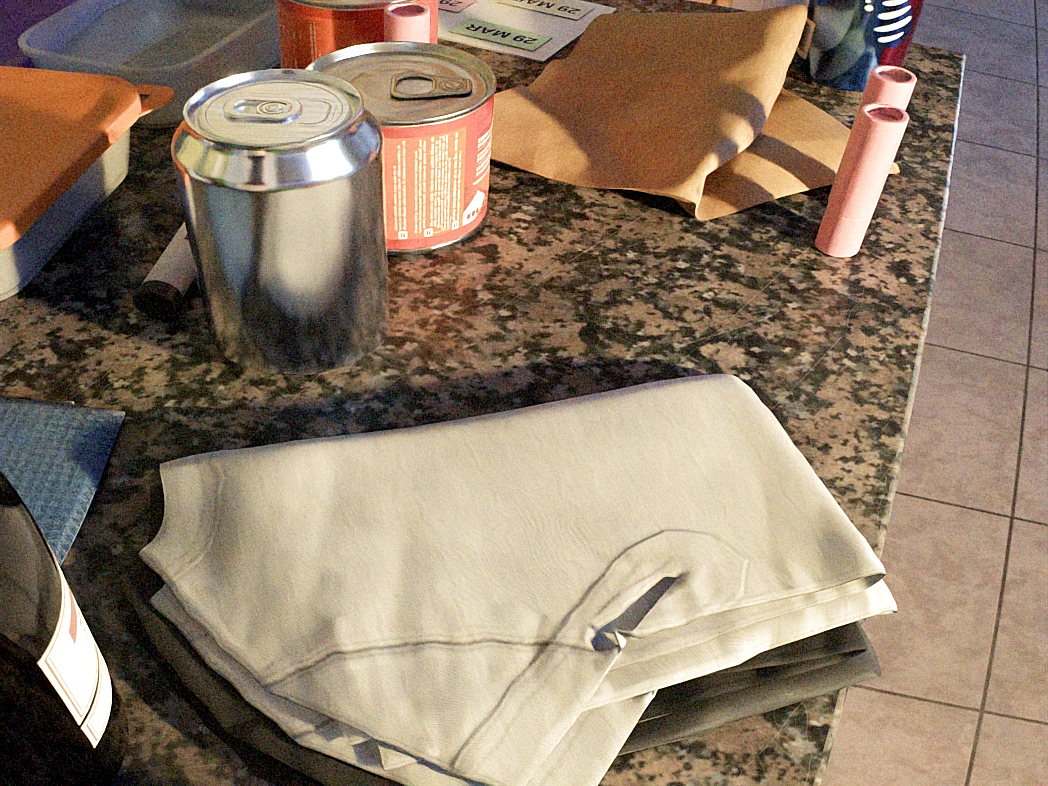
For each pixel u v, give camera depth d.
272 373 0.454
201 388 0.459
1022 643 1.338
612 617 0.374
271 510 0.396
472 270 0.516
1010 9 2.567
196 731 0.354
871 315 0.508
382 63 0.497
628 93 0.610
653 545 0.395
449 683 0.354
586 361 0.479
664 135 0.570
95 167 0.562
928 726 1.256
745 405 0.444
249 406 0.453
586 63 0.634
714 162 0.539
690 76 0.601
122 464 0.430
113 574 0.395
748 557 0.393
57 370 0.462
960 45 2.401
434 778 0.337
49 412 0.442
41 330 0.478
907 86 0.495
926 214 0.564
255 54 0.645
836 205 0.513
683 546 0.395
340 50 0.497
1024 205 1.976
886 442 0.455
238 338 0.442
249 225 0.387
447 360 0.476
